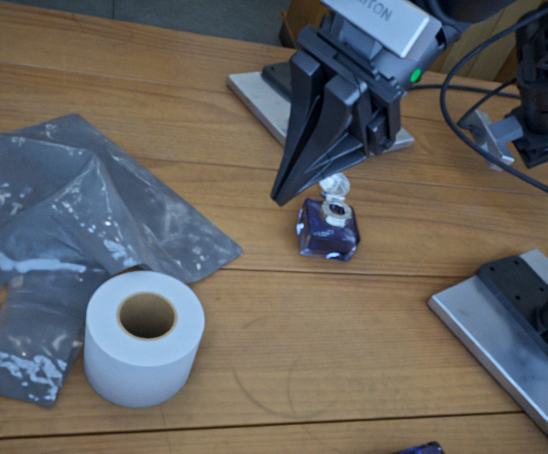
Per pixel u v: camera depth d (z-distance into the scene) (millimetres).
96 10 2512
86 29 801
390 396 495
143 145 651
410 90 933
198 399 446
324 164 421
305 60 360
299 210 641
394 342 540
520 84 692
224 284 536
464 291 594
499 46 2412
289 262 579
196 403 443
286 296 545
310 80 362
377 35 312
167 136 675
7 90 657
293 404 465
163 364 392
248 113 756
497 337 558
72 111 661
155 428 421
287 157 414
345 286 576
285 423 453
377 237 644
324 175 440
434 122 875
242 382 467
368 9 313
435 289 607
